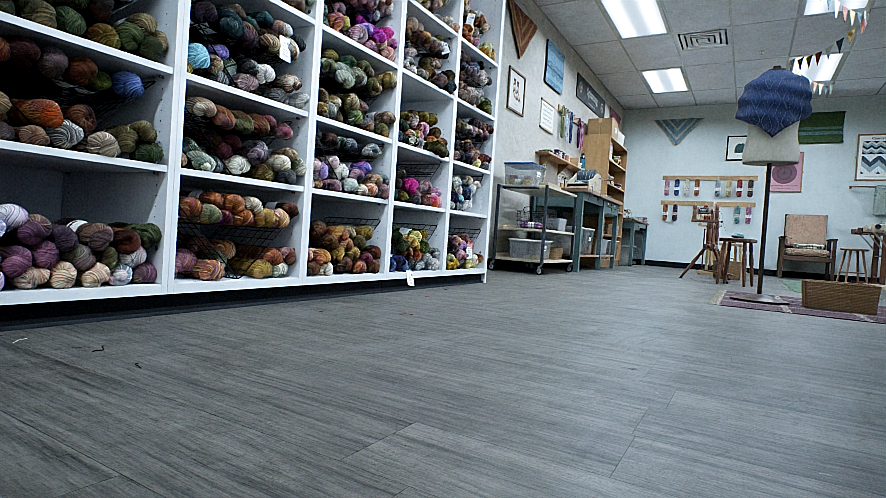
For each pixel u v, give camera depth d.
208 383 0.943
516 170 5.427
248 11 1.902
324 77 2.117
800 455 0.794
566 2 5.470
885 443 0.874
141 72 1.527
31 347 1.101
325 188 2.191
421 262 2.822
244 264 1.908
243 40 1.705
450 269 3.052
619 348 1.532
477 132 3.197
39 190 1.781
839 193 7.946
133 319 1.465
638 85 8.094
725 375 1.284
